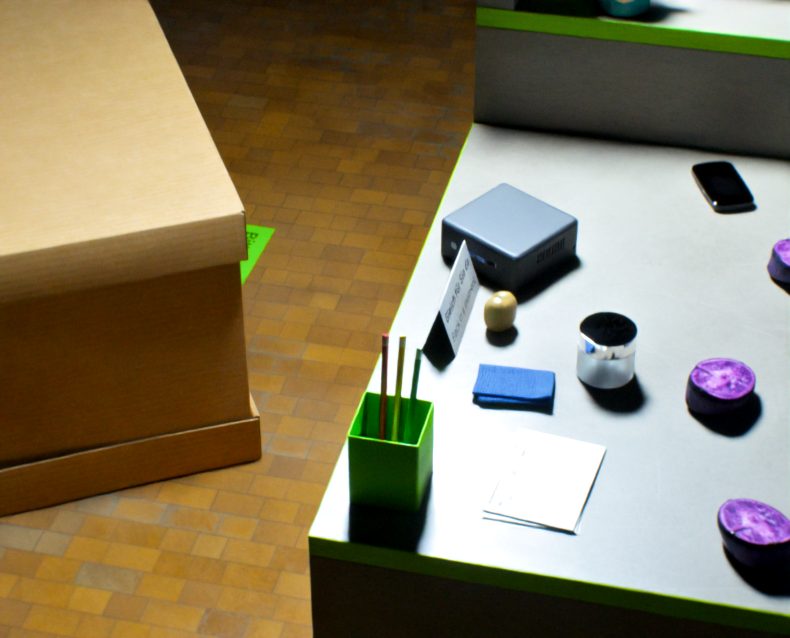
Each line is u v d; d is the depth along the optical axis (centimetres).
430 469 202.0
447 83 425.6
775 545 188.5
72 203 289.9
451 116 413.5
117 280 286.9
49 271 281.9
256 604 291.1
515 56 256.8
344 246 372.0
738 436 208.3
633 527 196.3
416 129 409.0
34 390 296.1
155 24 337.6
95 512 308.6
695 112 255.3
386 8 456.3
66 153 303.1
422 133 407.6
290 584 294.6
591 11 252.1
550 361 219.6
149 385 302.5
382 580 197.1
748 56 248.1
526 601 193.7
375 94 421.7
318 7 457.0
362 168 395.9
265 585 294.5
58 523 306.5
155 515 307.9
